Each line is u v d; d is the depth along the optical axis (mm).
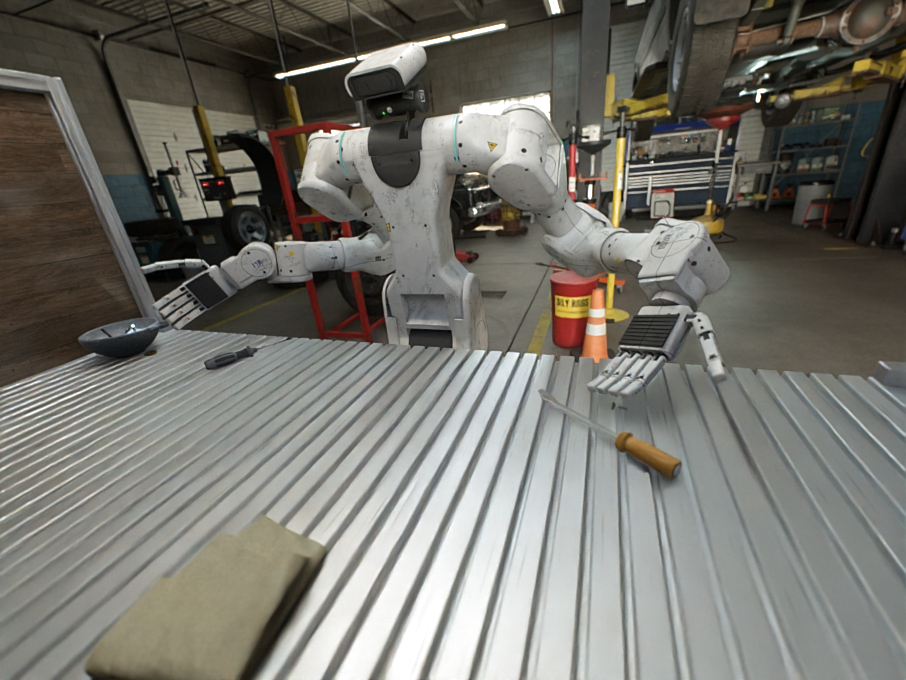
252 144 4954
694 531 352
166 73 8016
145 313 1035
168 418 622
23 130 814
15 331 819
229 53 9338
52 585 362
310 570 338
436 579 332
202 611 305
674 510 375
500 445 488
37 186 838
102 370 835
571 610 299
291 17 8116
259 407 629
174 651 276
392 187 753
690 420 500
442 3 8089
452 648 282
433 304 898
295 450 515
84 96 6767
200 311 929
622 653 270
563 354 2482
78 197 905
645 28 4573
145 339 886
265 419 594
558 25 8062
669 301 555
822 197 5553
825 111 7046
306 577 333
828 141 7326
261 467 489
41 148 841
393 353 782
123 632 296
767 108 5215
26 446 583
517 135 675
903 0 2184
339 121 10264
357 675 272
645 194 7838
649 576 318
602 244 770
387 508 416
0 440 605
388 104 705
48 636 316
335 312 3769
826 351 2219
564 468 441
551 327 2922
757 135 7707
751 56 3013
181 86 8313
